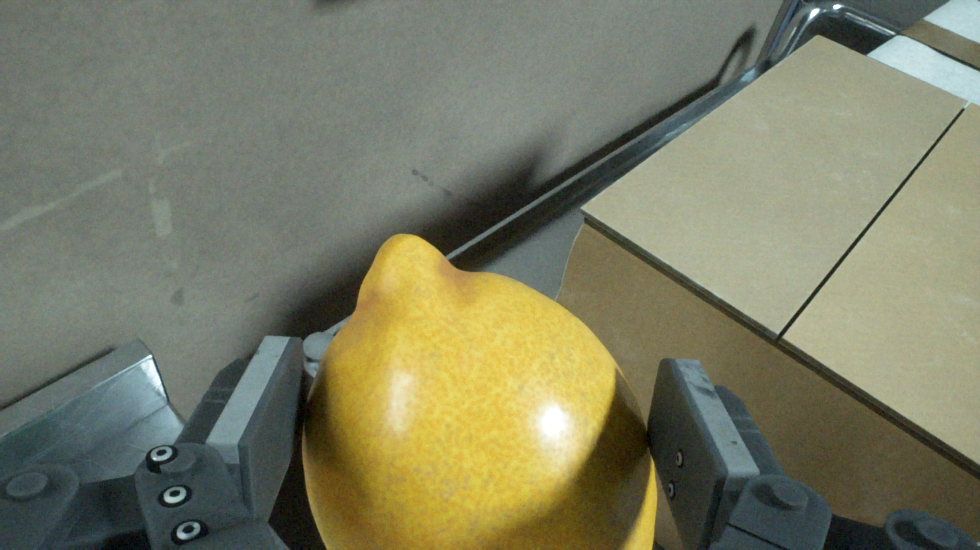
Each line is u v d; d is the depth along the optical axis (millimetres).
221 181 413
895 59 563
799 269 333
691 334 335
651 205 354
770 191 373
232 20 357
